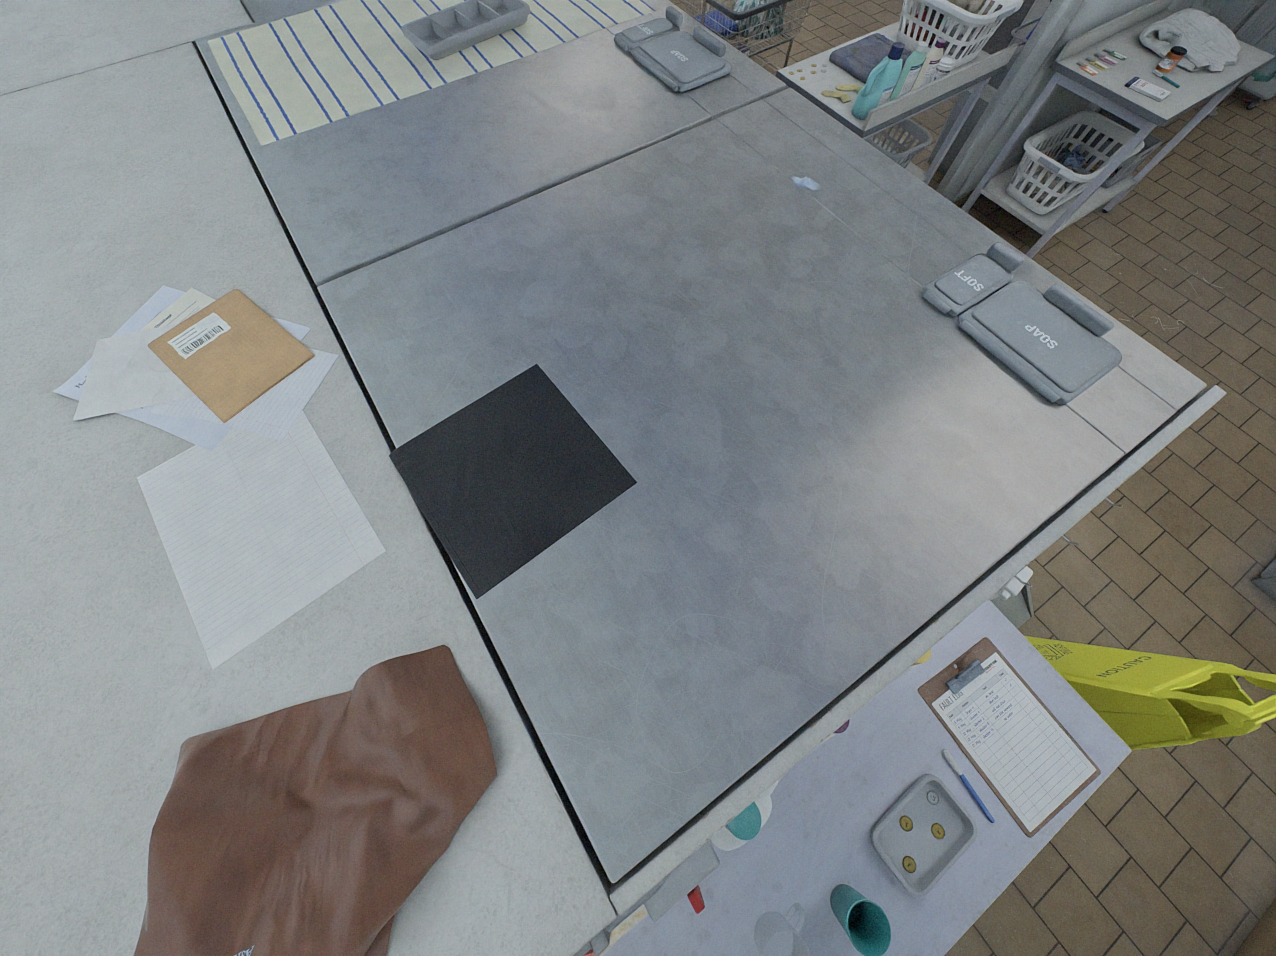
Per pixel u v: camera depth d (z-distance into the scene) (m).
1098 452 0.632
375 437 0.652
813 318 0.732
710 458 0.631
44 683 0.523
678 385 0.680
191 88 1.012
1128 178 2.897
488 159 0.899
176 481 0.625
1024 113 2.621
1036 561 2.123
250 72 1.027
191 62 1.056
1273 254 2.922
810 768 1.037
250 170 0.896
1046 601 2.050
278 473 0.629
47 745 0.498
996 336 0.699
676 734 0.495
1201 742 1.825
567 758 0.487
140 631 0.546
